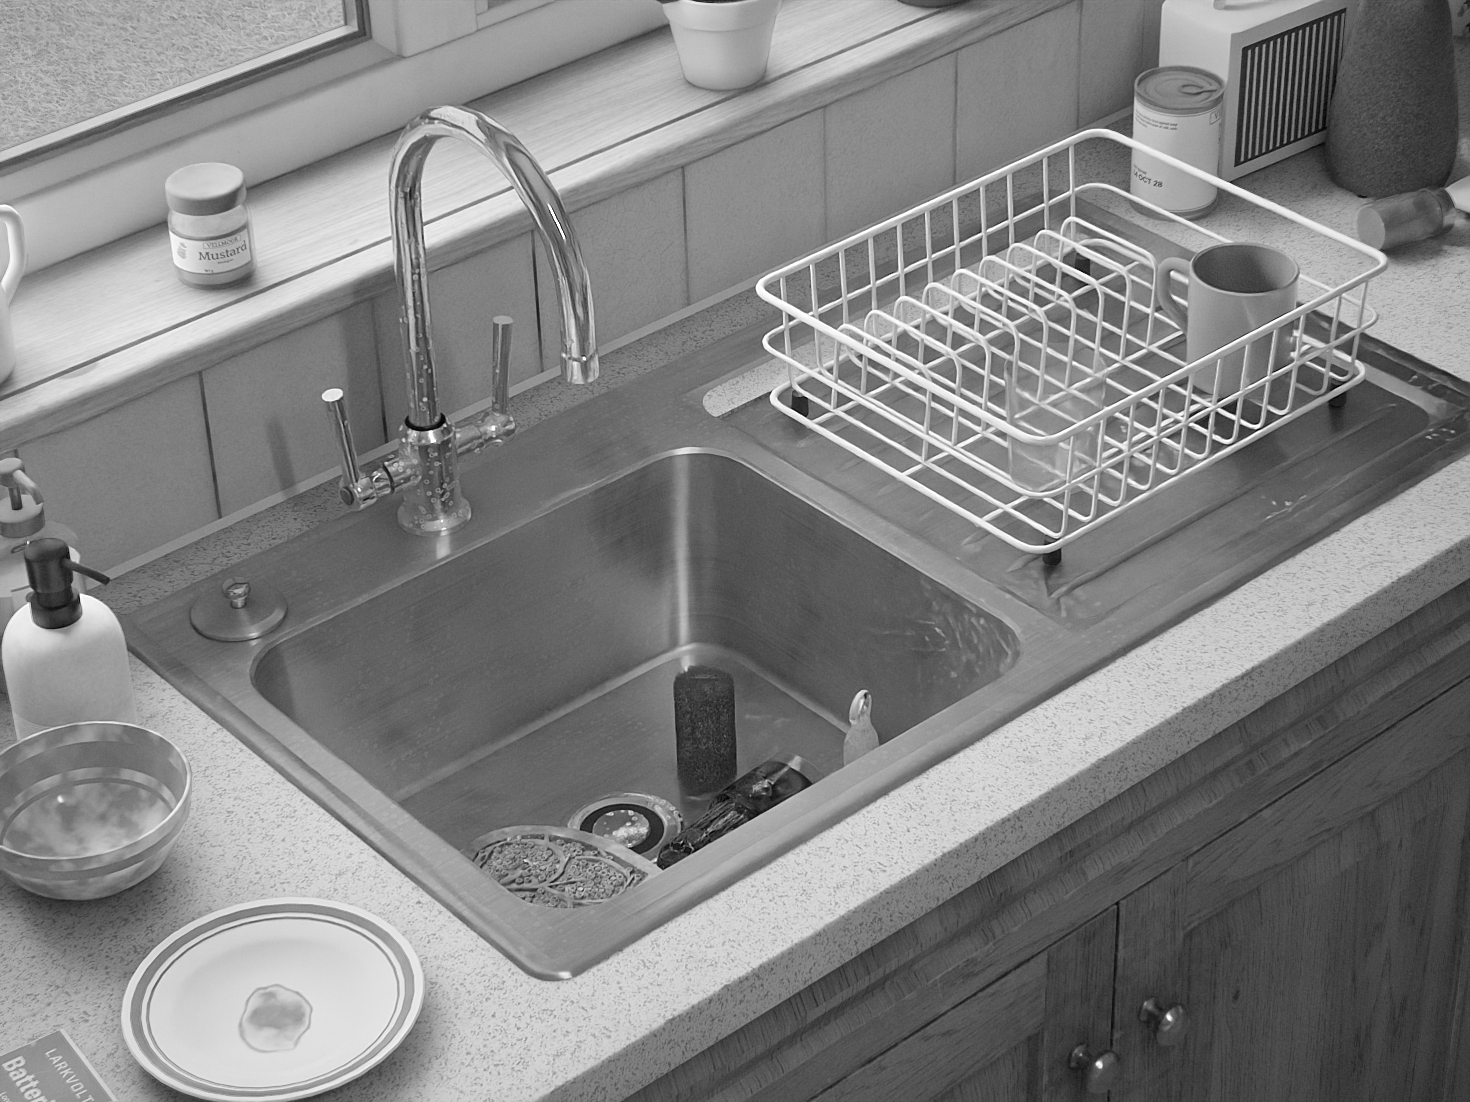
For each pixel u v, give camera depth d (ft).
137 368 7.258
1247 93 8.845
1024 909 7.178
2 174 7.544
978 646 7.402
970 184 8.224
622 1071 6.190
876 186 8.793
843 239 8.783
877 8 8.718
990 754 6.891
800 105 8.329
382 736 7.628
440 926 6.479
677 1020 6.240
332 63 8.047
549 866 7.239
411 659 7.602
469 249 7.767
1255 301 7.743
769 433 8.013
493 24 8.276
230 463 7.661
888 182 8.819
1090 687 7.078
